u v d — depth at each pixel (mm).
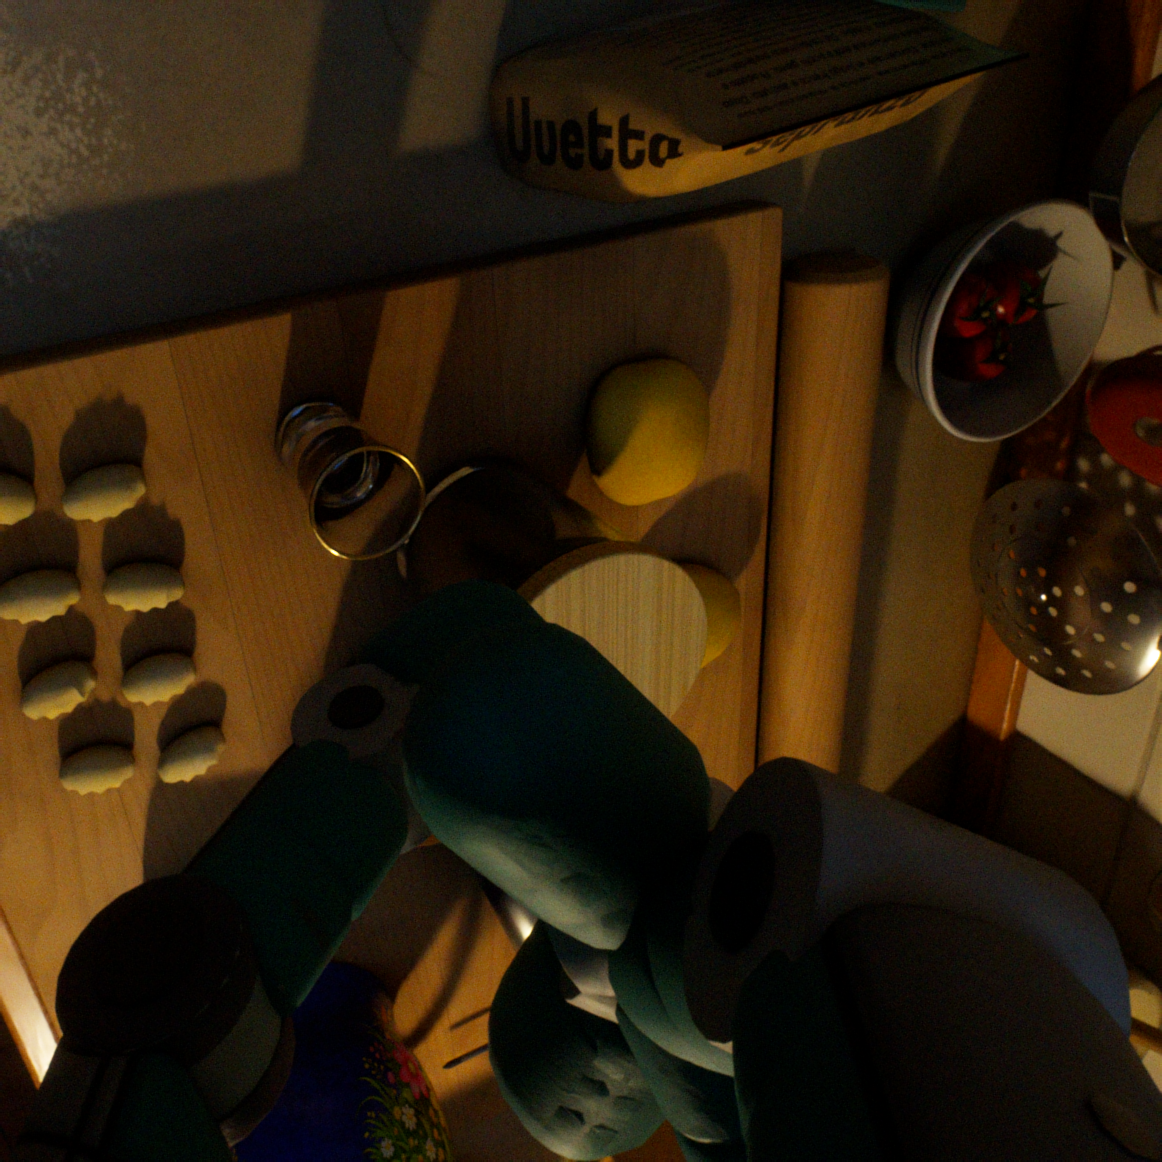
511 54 344
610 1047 71
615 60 273
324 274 351
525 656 62
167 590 341
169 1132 60
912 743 597
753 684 492
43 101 298
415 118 341
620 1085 72
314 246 346
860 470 427
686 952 52
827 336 399
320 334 338
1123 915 539
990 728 585
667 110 249
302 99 325
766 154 260
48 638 346
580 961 67
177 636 364
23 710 342
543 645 62
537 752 58
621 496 392
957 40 261
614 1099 73
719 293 392
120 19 297
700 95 247
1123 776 516
